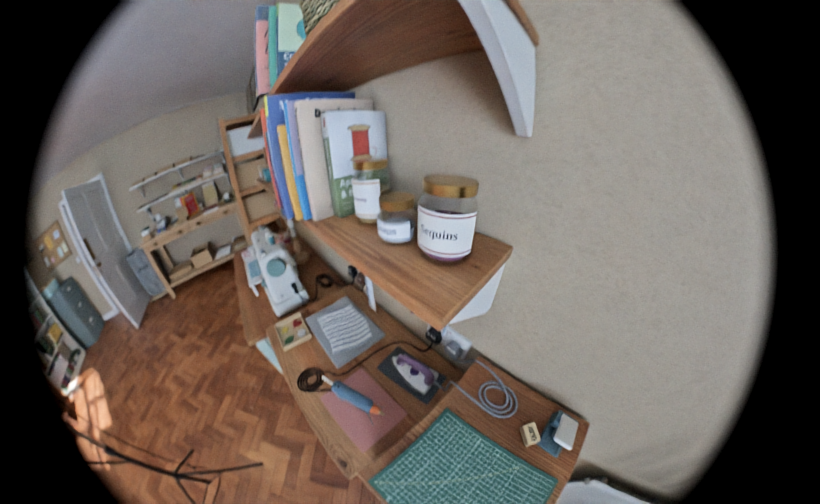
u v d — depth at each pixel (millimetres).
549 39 124
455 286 227
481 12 78
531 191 248
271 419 901
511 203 279
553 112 177
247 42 821
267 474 587
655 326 139
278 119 318
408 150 388
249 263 997
